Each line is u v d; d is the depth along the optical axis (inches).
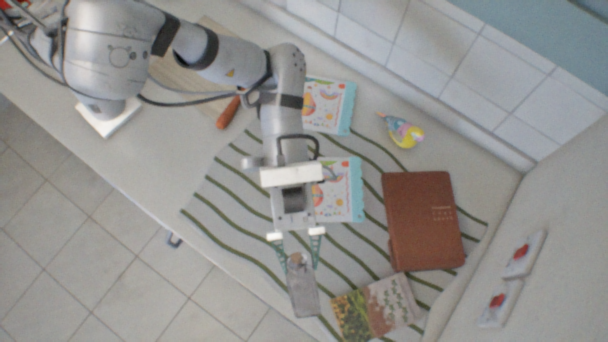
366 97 42.26
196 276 70.15
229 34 44.40
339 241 36.77
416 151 40.27
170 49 43.44
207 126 40.40
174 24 18.45
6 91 41.09
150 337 66.21
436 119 41.55
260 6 44.27
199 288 69.45
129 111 39.95
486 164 40.07
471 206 38.44
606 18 13.24
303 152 26.65
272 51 26.59
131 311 67.56
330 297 34.98
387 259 36.33
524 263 26.48
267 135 26.68
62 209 73.34
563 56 15.21
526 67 30.50
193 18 45.17
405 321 33.70
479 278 34.21
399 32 35.96
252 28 44.91
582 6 13.37
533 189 34.93
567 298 20.07
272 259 35.96
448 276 35.94
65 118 40.17
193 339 66.42
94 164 38.53
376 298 34.11
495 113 36.55
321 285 35.32
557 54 15.31
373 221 37.54
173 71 42.45
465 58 33.67
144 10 16.93
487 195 38.89
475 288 33.61
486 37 30.67
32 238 71.14
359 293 34.09
